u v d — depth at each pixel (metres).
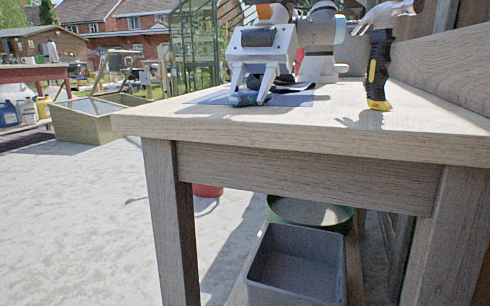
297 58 1.219
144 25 26.597
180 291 0.556
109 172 2.287
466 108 0.412
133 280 1.159
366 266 1.209
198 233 1.462
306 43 0.645
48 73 3.150
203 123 0.390
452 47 0.484
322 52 0.834
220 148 0.440
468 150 0.290
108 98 3.894
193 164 0.468
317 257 0.941
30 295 1.096
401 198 0.368
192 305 0.590
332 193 0.398
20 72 2.872
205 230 1.487
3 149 2.961
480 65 0.382
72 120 3.041
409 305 0.414
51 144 3.100
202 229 1.496
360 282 0.858
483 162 0.288
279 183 0.423
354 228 1.127
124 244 1.388
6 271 1.225
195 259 0.585
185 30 5.187
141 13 25.992
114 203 1.788
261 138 0.366
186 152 0.465
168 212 0.504
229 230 1.482
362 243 1.357
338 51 1.064
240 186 0.448
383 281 1.127
